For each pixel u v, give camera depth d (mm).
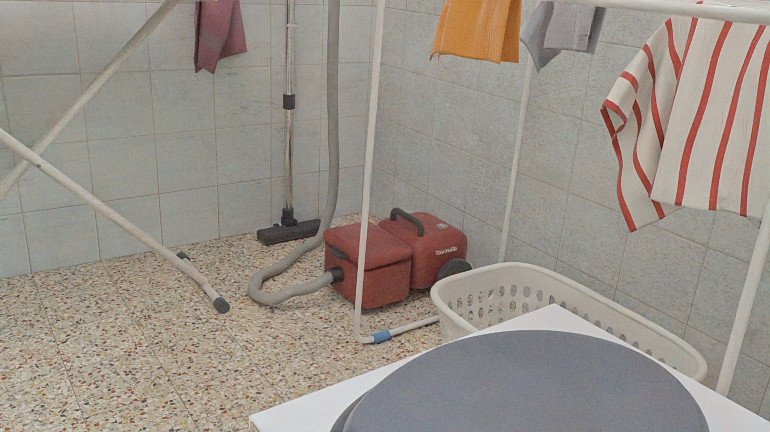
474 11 1221
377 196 2558
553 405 739
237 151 2235
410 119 2296
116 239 2101
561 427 704
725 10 765
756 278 801
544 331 890
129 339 1686
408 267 1872
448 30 1243
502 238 1883
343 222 2516
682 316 1528
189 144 2131
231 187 2268
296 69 2256
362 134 2504
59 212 1974
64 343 1653
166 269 2065
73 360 1588
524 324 979
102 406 1436
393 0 2268
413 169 2329
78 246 2040
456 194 2150
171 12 1961
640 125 1047
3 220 1893
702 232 1453
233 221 2317
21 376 1518
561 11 1321
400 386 756
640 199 1053
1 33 1736
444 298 1536
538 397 751
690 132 960
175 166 2129
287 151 2272
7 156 1843
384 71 2382
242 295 1937
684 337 1532
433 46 1305
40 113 1853
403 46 2263
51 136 1624
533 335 878
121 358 1607
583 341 871
